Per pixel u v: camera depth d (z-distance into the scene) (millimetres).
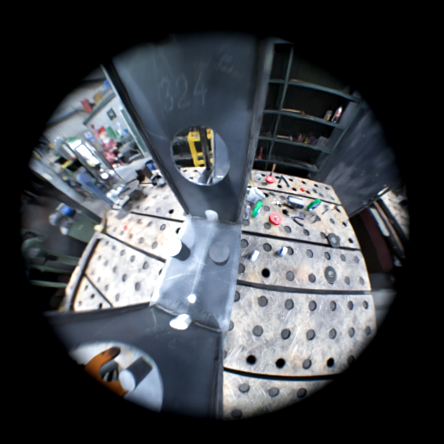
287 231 493
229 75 92
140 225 632
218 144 578
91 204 2571
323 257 383
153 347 142
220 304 345
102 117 2040
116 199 1221
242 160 234
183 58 74
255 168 1858
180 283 402
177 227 584
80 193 2844
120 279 446
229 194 356
